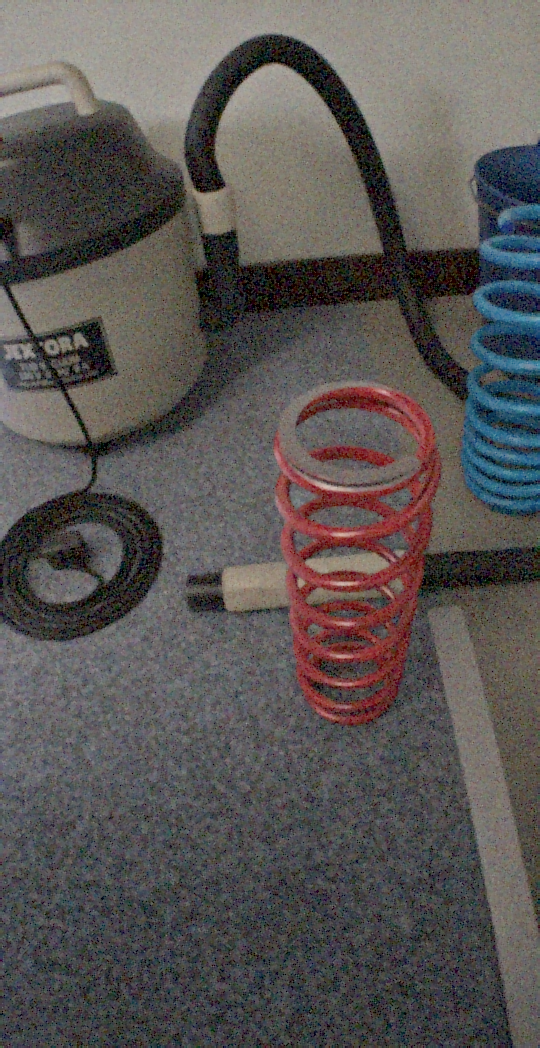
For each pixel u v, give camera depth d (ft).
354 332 2.700
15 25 1.853
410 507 0.905
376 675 1.301
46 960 1.180
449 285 2.806
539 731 1.453
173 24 1.919
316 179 2.433
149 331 1.951
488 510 1.953
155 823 1.395
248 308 2.868
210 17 1.909
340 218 2.575
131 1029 1.076
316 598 1.708
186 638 1.743
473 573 1.693
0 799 1.451
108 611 1.804
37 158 1.489
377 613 1.104
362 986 1.110
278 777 1.452
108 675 1.682
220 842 1.354
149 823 1.396
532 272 1.936
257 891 1.271
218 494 2.108
